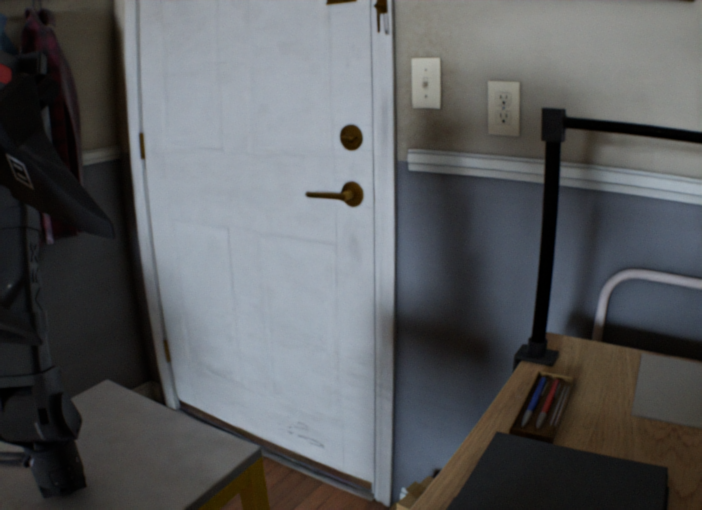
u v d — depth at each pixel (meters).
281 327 1.609
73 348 1.790
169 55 1.577
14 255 0.436
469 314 1.248
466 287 1.234
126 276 1.963
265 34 1.353
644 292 1.001
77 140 1.647
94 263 1.829
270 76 1.382
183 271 1.805
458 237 1.212
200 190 1.646
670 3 0.809
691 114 0.854
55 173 0.194
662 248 0.958
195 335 1.867
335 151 1.333
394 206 1.266
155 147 1.720
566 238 1.071
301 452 1.723
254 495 0.591
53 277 1.686
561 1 0.931
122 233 1.918
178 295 1.858
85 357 1.840
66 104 1.522
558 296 1.114
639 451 0.592
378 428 1.487
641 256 0.988
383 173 1.261
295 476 1.698
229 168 1.550
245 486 0.575
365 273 1.384
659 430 0.628
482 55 1.060
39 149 0.195
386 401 1.437
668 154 0.903
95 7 1.610
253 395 1.773
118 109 1.789
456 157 1.146
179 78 1.577
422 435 1.421
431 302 1.296
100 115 1.741
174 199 1.730
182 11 1.499
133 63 1.665
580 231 1.050
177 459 0.561
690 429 0.617
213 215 1.641
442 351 1.316
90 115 1.705
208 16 1.446
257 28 1.362
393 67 1.168
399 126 1.216
